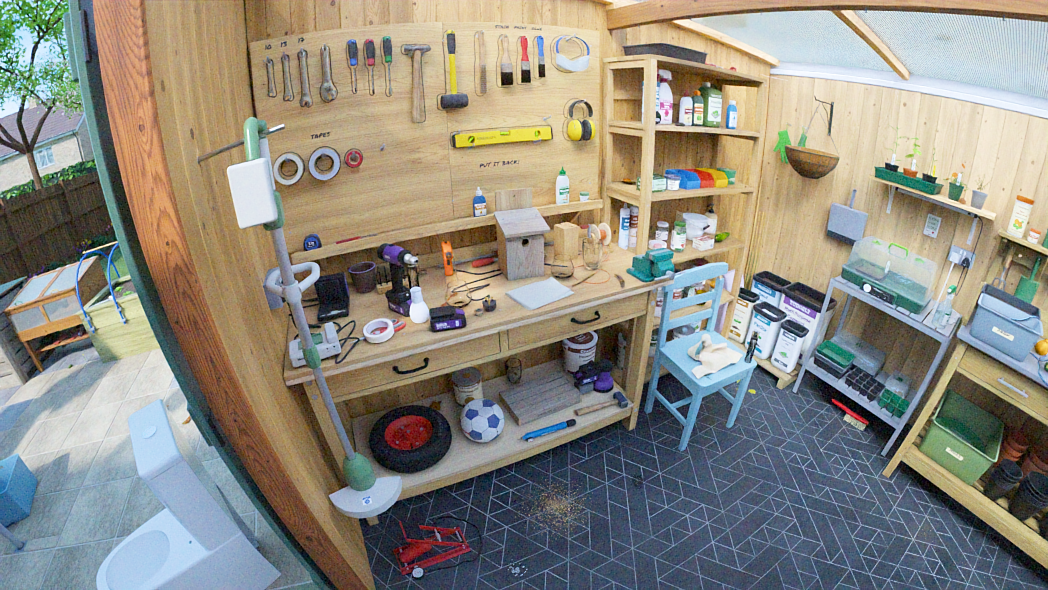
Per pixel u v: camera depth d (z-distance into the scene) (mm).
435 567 1451
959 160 1352
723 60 2095
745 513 1595
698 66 1619
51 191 4500
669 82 2003
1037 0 326
